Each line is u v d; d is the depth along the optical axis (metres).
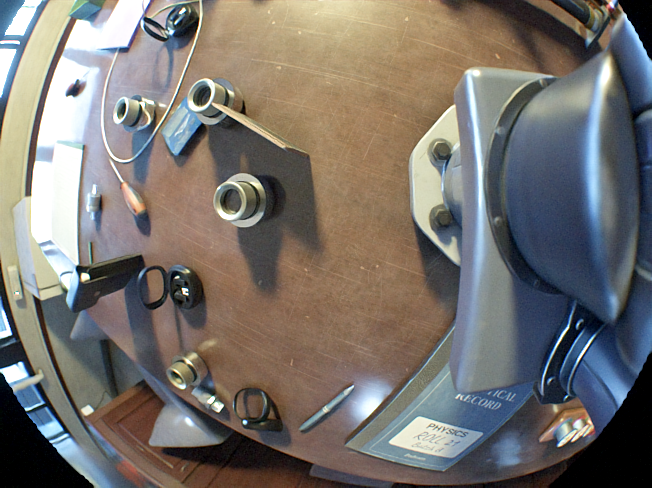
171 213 0.375
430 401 0.290
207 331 0.376
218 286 0.363
